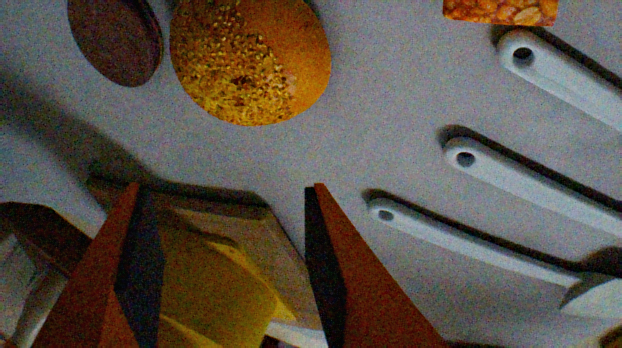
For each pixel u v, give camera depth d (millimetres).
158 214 297
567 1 166
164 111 252
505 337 314
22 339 326
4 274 450
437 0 179
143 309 58
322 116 221
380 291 59
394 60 196
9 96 276
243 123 191
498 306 283
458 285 275
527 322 292
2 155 310
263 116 184
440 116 205
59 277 426
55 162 329
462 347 338
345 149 228
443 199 231
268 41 170
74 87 268
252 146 245
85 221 391
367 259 67
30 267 543
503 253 235
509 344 322
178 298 248
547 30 173
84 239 480
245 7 170
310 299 306
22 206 460
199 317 242
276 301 312
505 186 207
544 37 175
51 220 473
